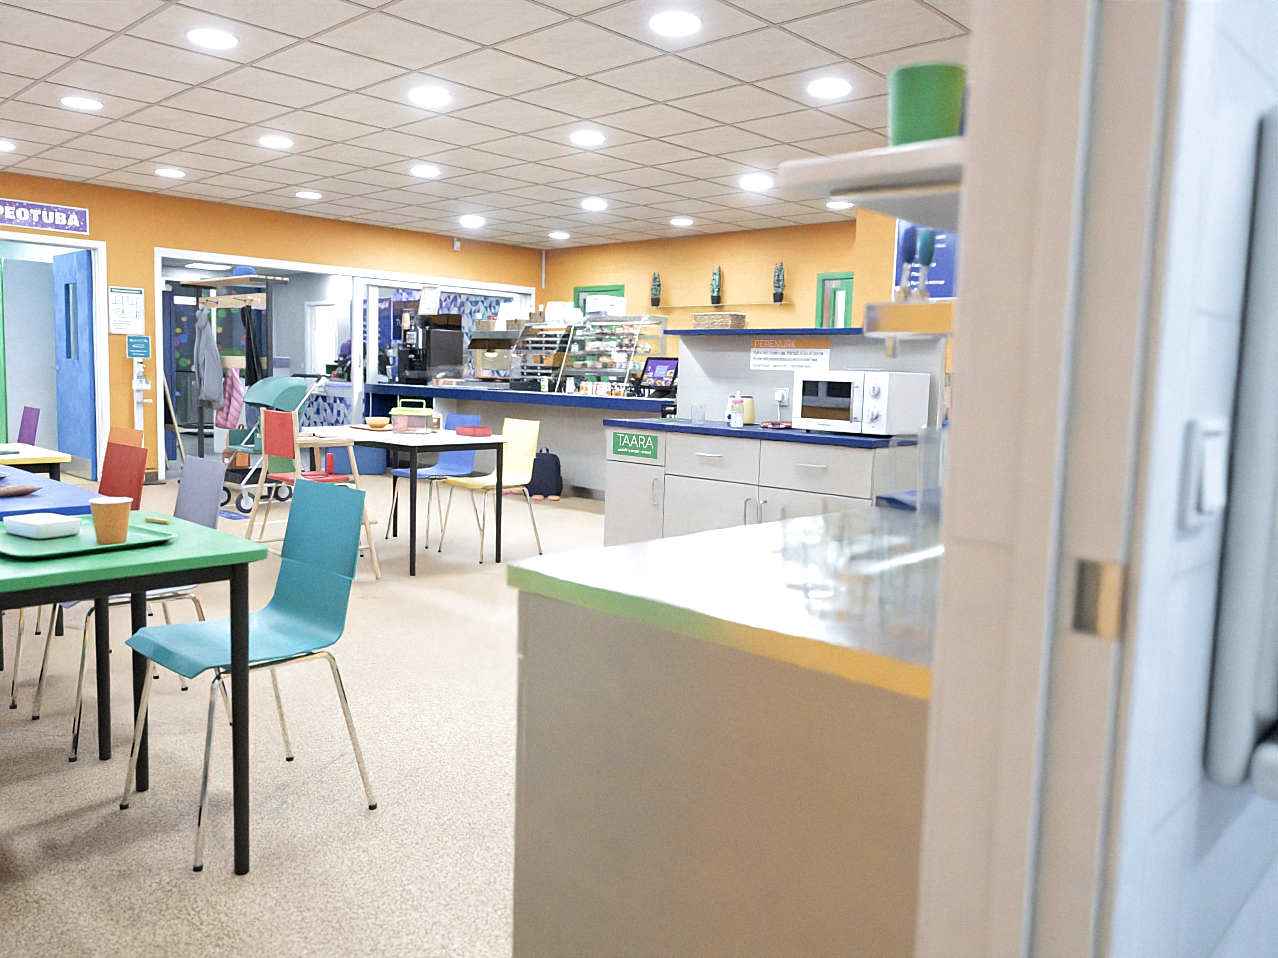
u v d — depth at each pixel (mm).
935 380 4241
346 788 2645
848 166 867
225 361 8533
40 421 9503
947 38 4269
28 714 3119
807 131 5980
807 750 928
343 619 2461
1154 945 793
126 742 2916
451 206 9190
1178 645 765
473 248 11540
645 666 1070
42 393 9494
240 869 2181
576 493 8820
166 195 9010
